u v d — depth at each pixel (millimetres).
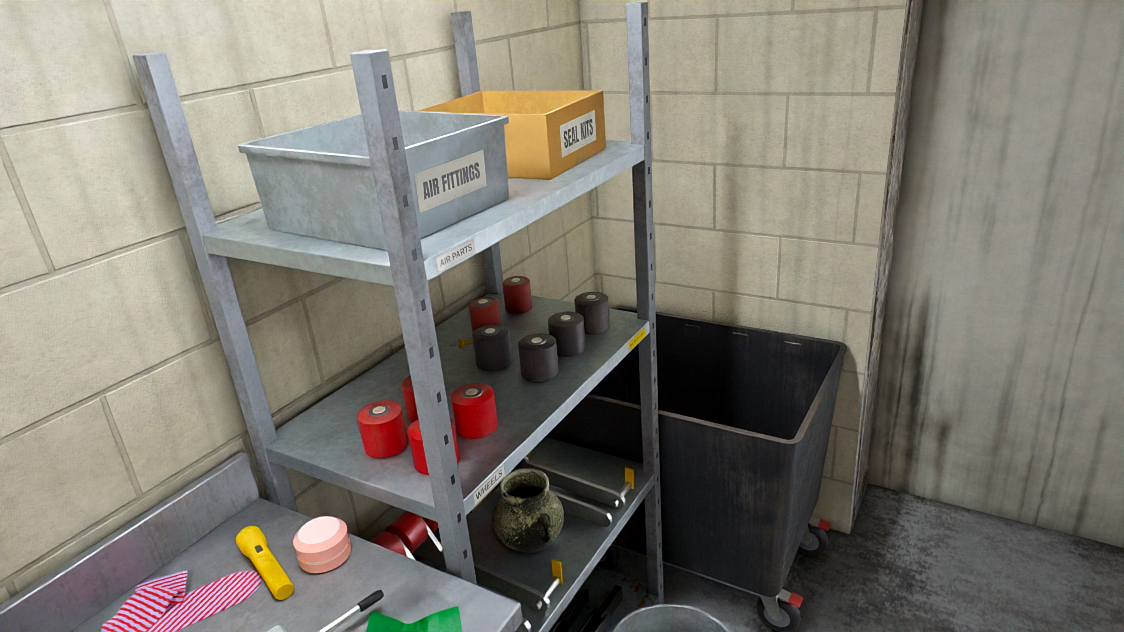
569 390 1518
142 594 1211
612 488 1935
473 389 1389
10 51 1020
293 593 1205
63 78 1078
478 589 1181
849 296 2171
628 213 2430
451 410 1482
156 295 1242
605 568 2436
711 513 2006
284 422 1512
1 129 1024
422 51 1690
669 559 2176
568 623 2058
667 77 2182
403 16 1624
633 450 2044
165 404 1286
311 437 1431
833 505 2484
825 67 1959
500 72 1950
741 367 2384
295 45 1399
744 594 2297
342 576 1230
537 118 1358
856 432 2335
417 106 1702
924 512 2570
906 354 2464
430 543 1692
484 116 1271
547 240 2281
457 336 1785
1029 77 2002
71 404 1155
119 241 1178
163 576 1265
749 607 2250
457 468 1192
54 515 1160
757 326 2359
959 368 2397
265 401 1397
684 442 1937
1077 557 2346
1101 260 2087
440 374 1116
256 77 1339
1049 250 2139
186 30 1219
